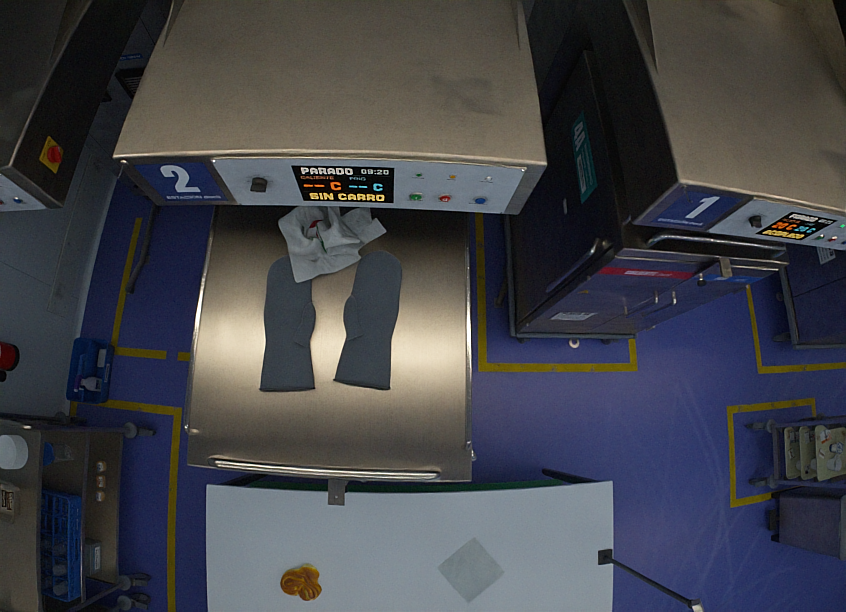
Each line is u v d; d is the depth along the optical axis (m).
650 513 2.274
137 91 0.794
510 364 2.492
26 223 1.899
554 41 1.492
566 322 2.052
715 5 1.002
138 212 2.638
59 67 0.834
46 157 0.846
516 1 0.872
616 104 1.052
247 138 0.767
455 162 0.788
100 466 1.924
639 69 0.921
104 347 2.372
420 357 1.074
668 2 0.977
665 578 2.159
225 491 1.524
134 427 2.095
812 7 1.013
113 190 2.675
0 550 1.248
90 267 2.509
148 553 2.061
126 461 2.200
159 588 2.007
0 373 1.631
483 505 1.566
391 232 1.162
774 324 2.661
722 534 2.239
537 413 2.420
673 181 0.819
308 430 1.010
